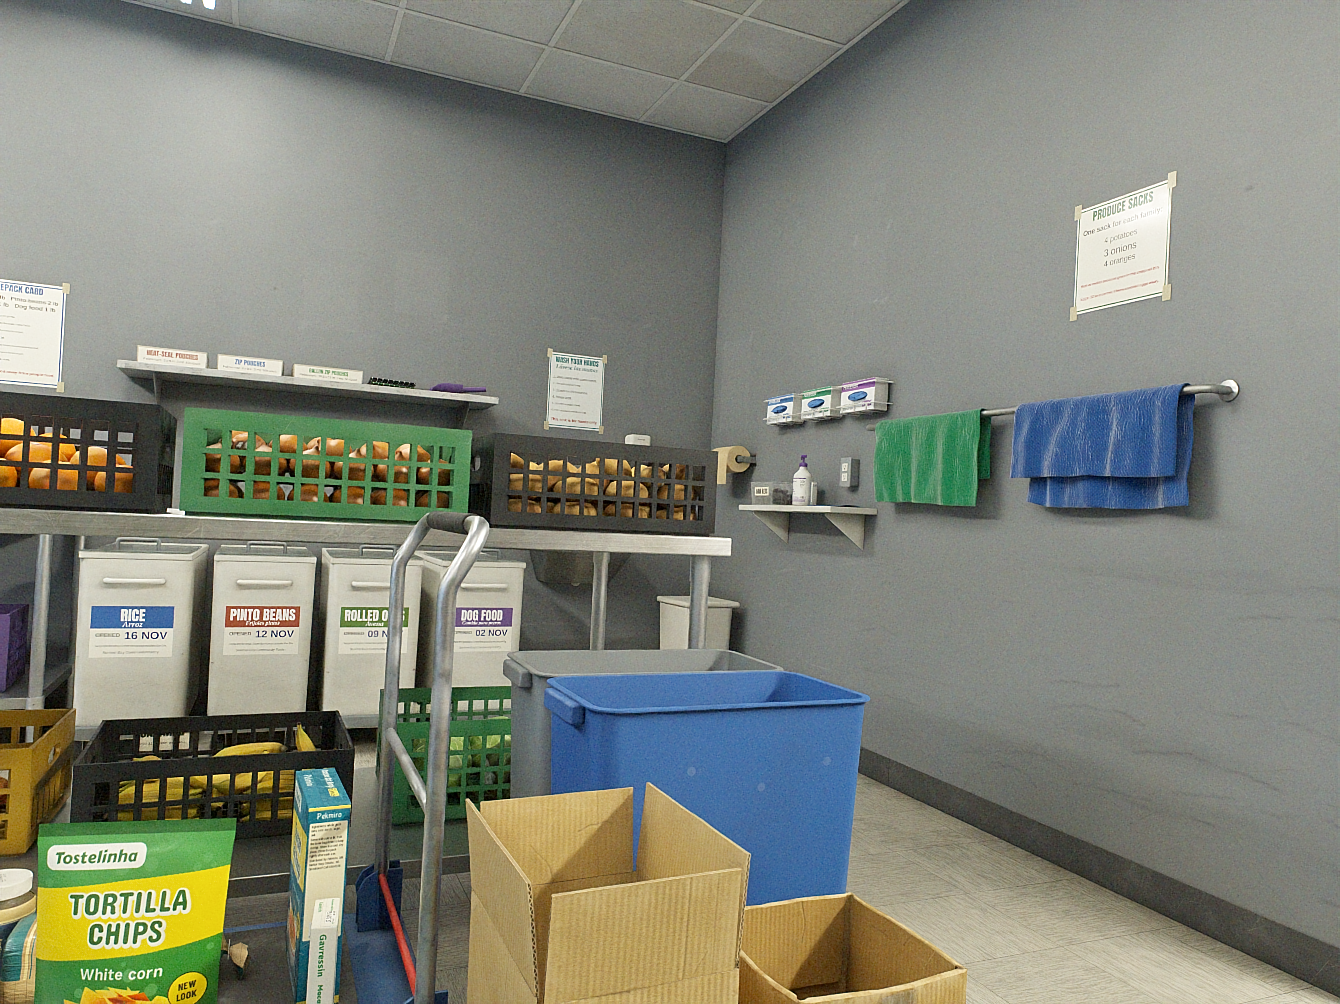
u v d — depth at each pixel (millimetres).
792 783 1407
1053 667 2688
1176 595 2342
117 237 3770
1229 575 2217
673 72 4135
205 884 1137
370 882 1576
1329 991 1970
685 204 4770
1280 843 2080
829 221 3906
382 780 1594
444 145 4283
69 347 3707
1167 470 2275
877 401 3409
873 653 3473
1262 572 2146
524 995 908
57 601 3697
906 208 3430
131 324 3791
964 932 2166
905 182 3444
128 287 3786
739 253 4654
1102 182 2619
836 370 3799
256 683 3278
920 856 2652
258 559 3274
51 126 3679
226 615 3235
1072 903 2372
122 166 3775
